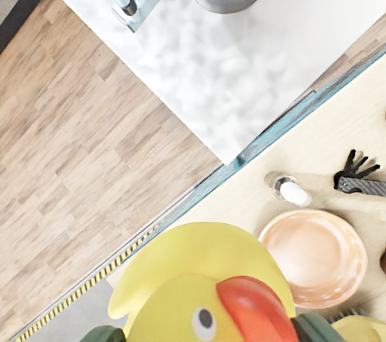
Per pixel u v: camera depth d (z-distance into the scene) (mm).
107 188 1398
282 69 337
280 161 322
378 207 301
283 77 338
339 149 304
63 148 1439
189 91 369
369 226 305
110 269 1447
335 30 318
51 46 1390
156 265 98
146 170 1332
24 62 1442
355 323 286
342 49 318
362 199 304
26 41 1425
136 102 1307
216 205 347
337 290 305
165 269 97
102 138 1374
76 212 1463
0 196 1584
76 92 1383
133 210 1374
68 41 1363
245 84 350
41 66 1418
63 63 1384
